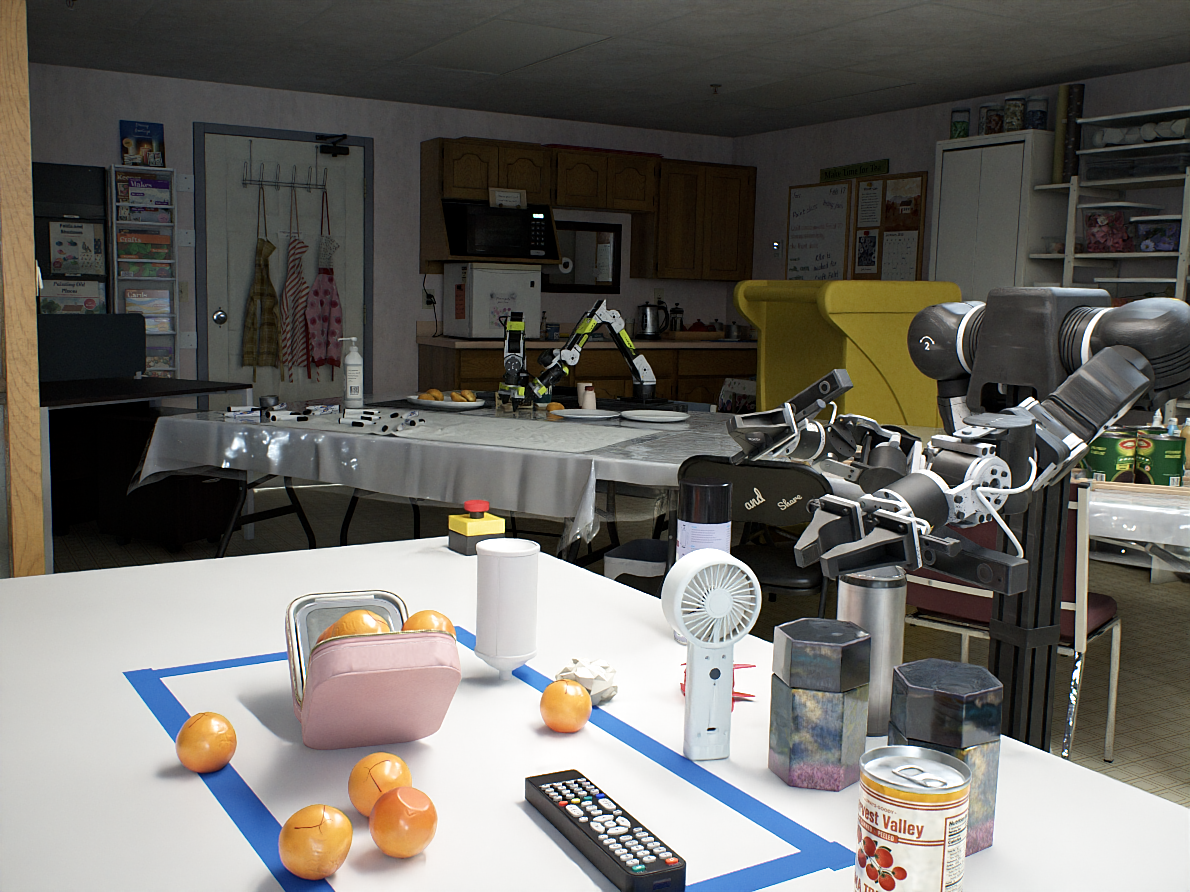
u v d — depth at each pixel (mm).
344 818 849
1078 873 889
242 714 1170
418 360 7481
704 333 8156
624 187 7711
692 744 1080
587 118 7718
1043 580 1535
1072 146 5646
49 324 5303
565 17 4887
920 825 769
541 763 1068
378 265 7286
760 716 1203
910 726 909
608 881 858
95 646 1374
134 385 5424
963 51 5346
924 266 6903
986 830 921
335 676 955
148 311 6607
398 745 1102
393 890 837
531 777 985
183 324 6765
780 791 1022
